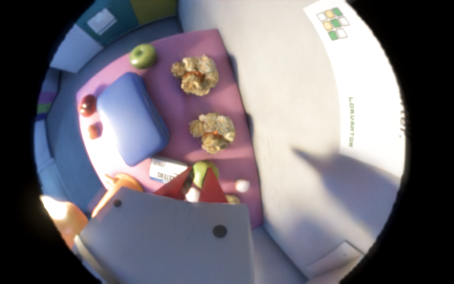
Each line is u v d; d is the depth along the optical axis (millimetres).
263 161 348
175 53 251
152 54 191
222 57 289
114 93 169
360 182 63
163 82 262
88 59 416
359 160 68
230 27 211
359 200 58
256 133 334
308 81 121
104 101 163
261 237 486
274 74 179
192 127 276
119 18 279
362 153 63
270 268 272
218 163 355
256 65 212
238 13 154
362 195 54
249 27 161
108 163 250
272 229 426
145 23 596
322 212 140
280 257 314
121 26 395
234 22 186
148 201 52
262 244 438
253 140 368
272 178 323
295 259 230
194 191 314
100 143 231
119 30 427
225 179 375
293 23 81
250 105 308
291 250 265
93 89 185
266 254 366
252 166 395
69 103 457
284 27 100
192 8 325
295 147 198
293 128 189
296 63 124
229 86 315
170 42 236
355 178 74
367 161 54
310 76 113
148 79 247
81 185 677
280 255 326
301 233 209
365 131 55
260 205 463
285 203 280
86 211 703
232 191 395
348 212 75
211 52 277
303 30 77
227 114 331
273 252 362
